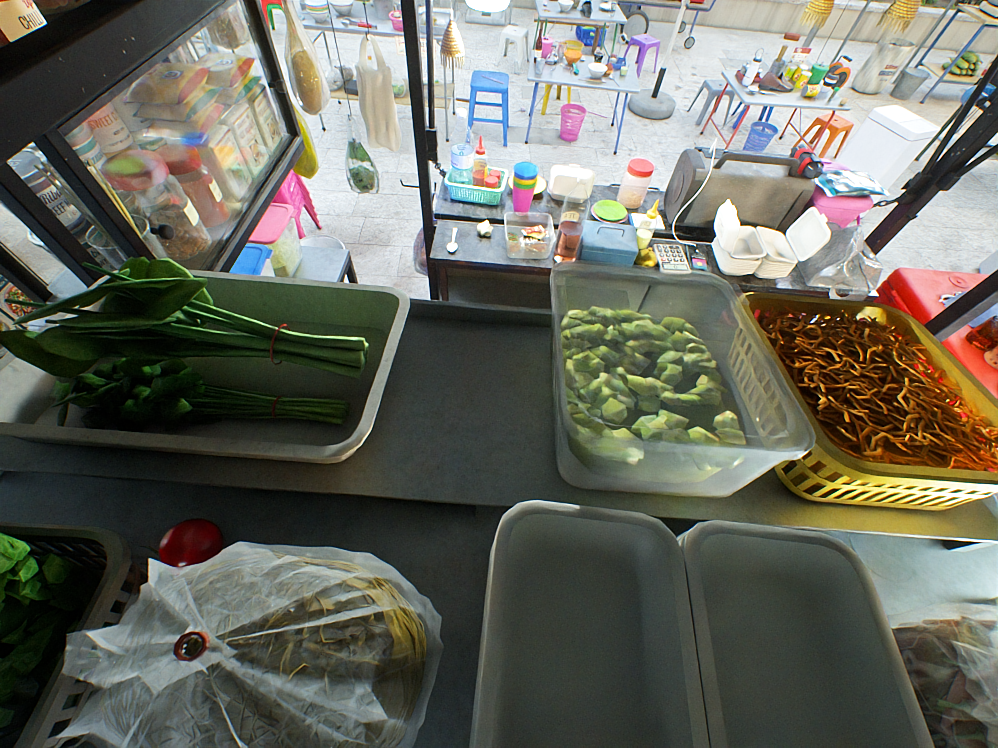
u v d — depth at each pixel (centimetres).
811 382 38.7
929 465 35.1
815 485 39.4
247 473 36.7
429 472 38.0
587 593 29.1
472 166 164.3
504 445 40.5
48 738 25.7
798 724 25.7
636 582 29.4
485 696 23.1
